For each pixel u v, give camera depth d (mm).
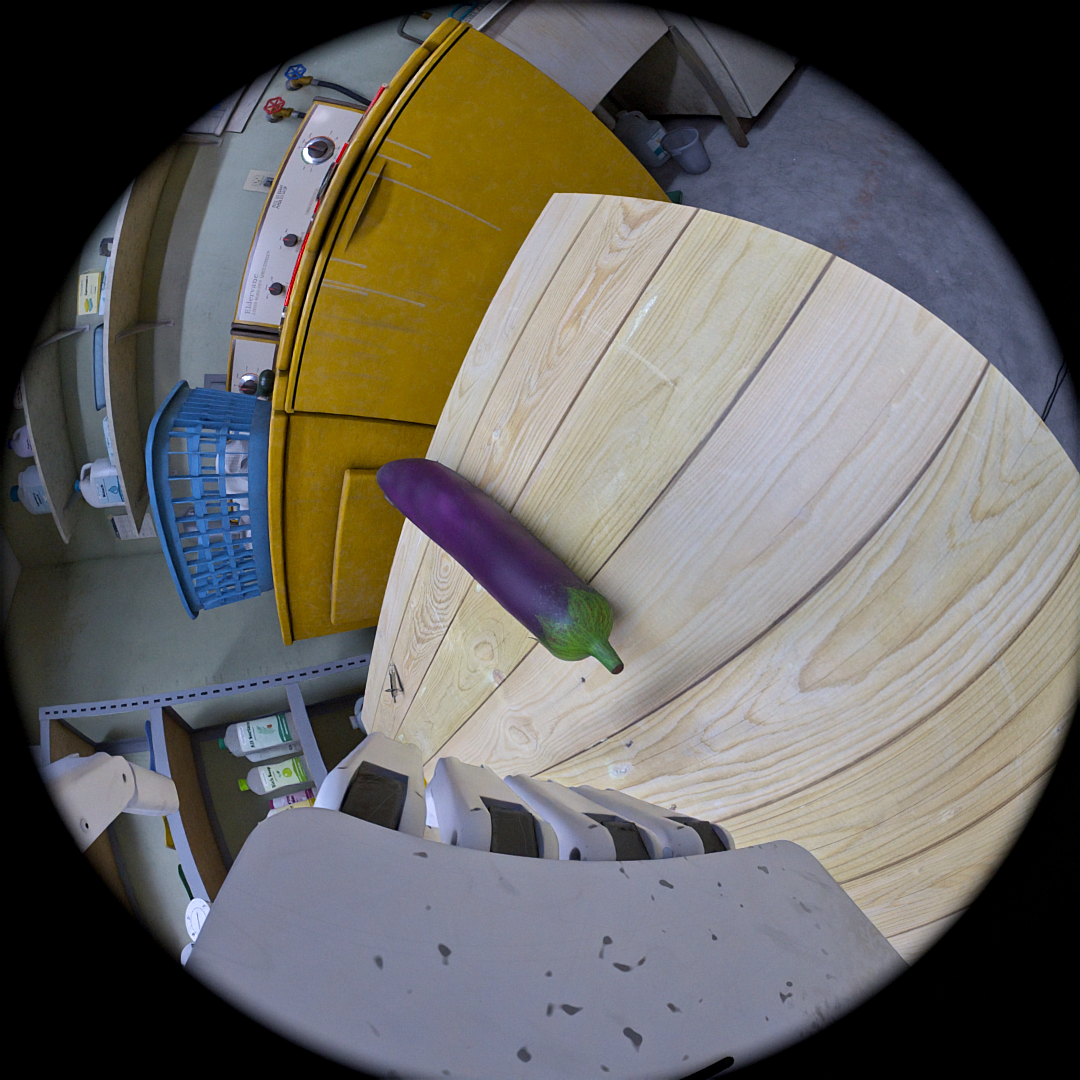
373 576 811
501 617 218
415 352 490
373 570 796
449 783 55
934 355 51
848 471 82
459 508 176
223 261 473
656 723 142
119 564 722
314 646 1139
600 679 164
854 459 80
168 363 552
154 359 503
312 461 530
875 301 61
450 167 270
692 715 129
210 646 860
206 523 718
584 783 177
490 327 204
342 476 596
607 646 124
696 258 104
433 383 556
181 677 712
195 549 485
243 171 292
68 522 393
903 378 62
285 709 905
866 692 78
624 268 129
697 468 122
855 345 71
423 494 195
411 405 564
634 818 58
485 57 122
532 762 210
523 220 390
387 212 287
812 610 94
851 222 379
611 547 154
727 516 115
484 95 182
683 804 131
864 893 56
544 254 163
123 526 702
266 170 337
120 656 562
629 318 133
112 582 662
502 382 199
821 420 86
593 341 148
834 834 77
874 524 77
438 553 272
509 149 275
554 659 186
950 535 57
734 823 111
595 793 76
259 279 504
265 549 637
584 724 174
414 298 416
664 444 130
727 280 98
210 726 662
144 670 615
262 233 416
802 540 96
